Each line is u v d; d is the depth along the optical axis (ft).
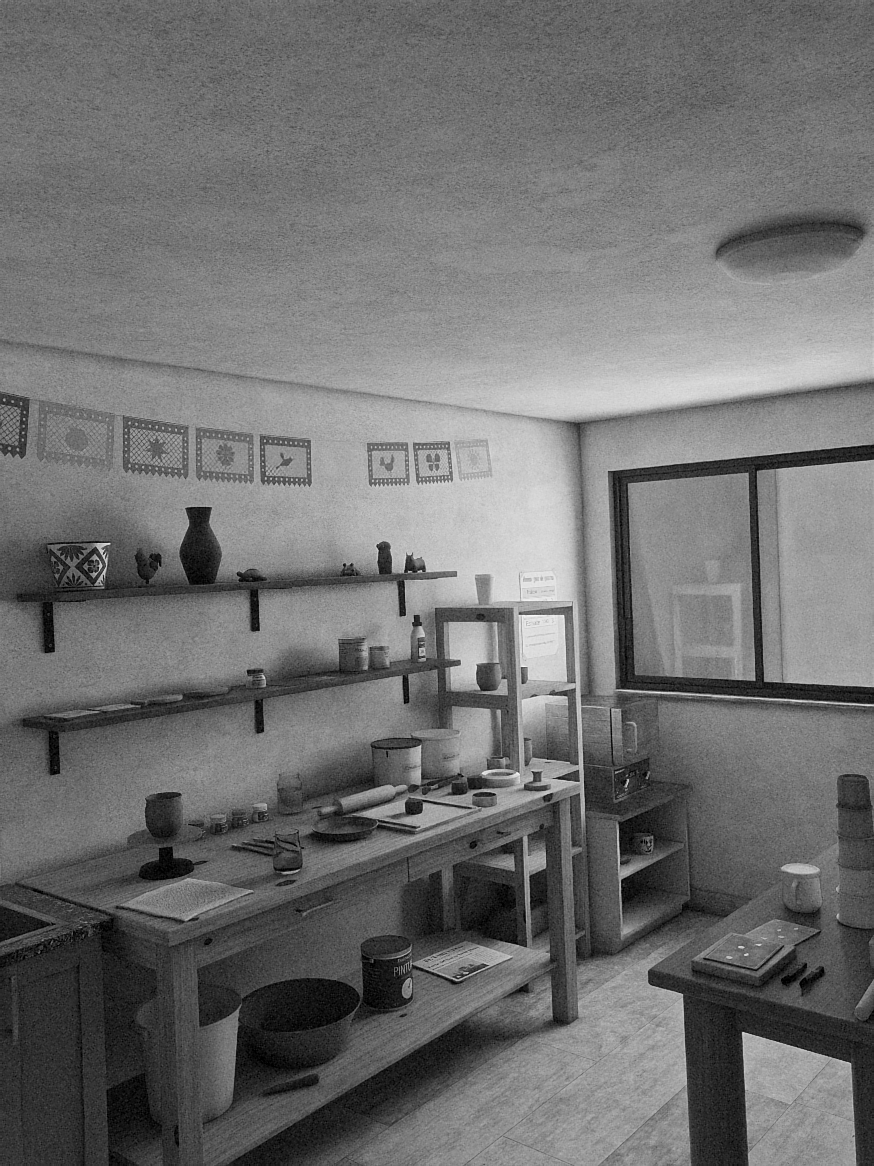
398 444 13.425
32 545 9.648
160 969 8.180
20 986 7.816
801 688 15.117
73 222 6.350
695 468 15.885
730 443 15.356
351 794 12.274
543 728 16.035
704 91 4.896
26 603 9.593
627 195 6.247
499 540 15.245
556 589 16.373
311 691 12.302
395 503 13.505
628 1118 10.285
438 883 13.533
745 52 4.539
